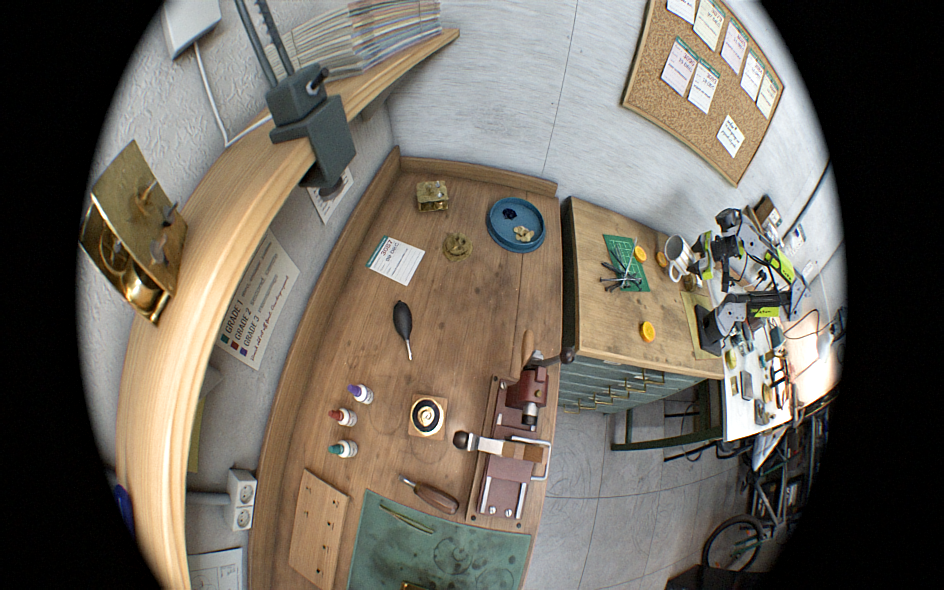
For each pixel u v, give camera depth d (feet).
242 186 0.405
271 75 0.338
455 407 1.524
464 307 1.847
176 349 0.209
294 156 0.444
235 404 0.888
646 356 1.557
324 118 0.482
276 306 1.239
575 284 1.934
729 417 1.201
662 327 1.663
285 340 1.363
